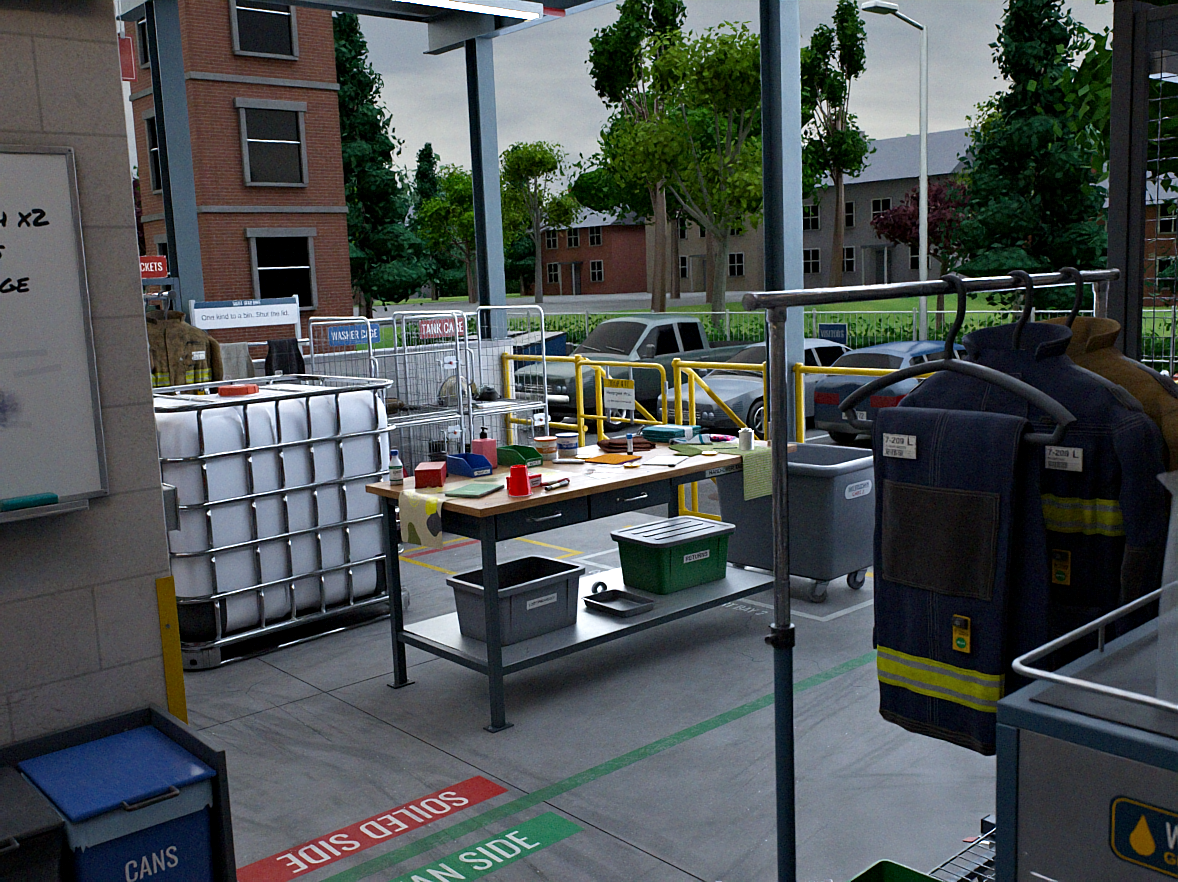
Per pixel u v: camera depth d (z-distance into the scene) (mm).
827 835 3399
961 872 2789
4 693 2537
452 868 3302
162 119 7151
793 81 6512
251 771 4026
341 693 4755
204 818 2459
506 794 3761
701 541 5190
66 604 2608
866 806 3570
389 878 3263
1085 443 2267
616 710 4441
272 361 7381
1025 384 2132
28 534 2542
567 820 3562
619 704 4501
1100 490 2284
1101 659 1630
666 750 4051
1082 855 1443
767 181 6650
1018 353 2358
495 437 8859
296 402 5444
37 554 2558
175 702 2792
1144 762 1364
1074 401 2273
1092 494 2275
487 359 8747
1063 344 2313
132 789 2368
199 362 6567
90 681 2658
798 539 5716
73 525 2603
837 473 5496
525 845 3417
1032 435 2124
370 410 5641
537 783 3832
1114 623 2300
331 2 8318
